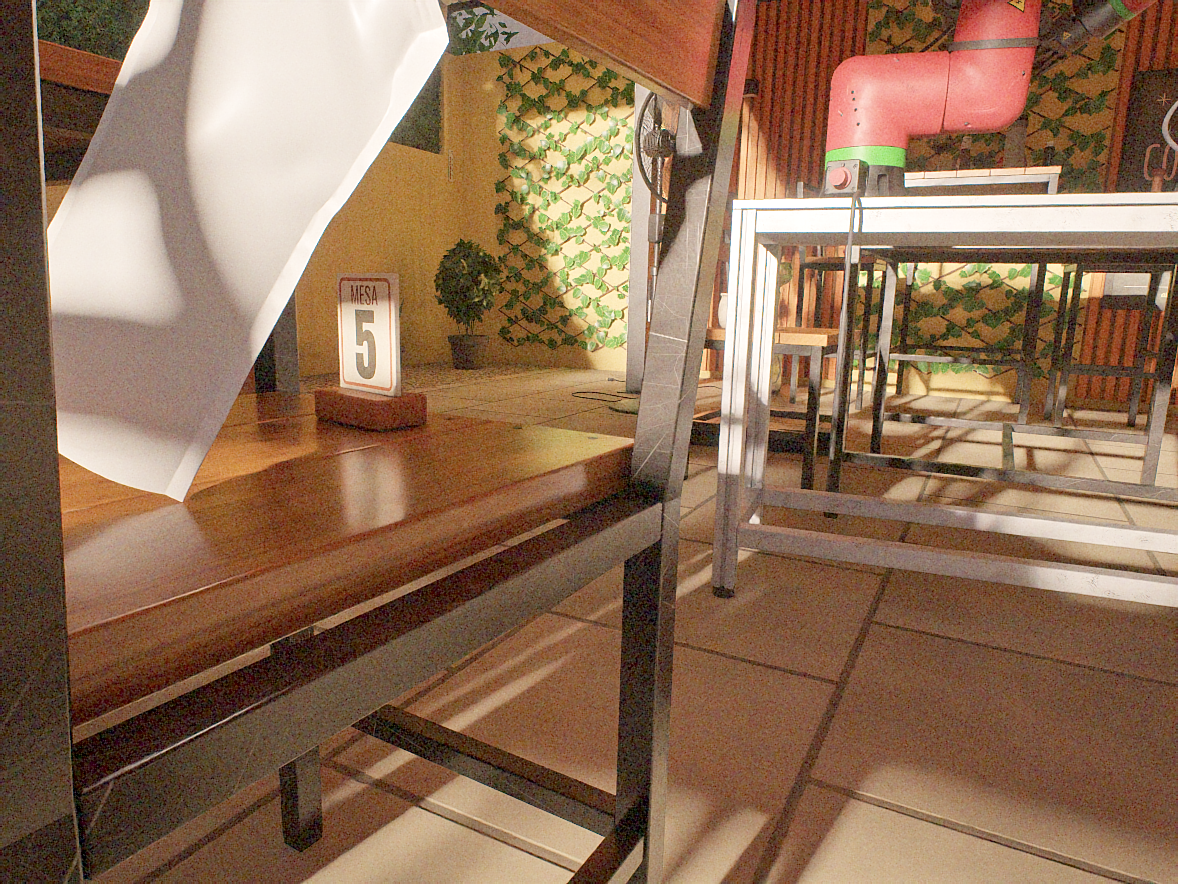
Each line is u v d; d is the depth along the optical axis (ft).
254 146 0.974
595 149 17.010
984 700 3.514
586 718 3.283
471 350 16.881
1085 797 2.843
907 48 13.812
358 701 0.905
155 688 0.789
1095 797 2.844
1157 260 7.057
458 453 1.522
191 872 2.374
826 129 14.626
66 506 1.106
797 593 4.720
